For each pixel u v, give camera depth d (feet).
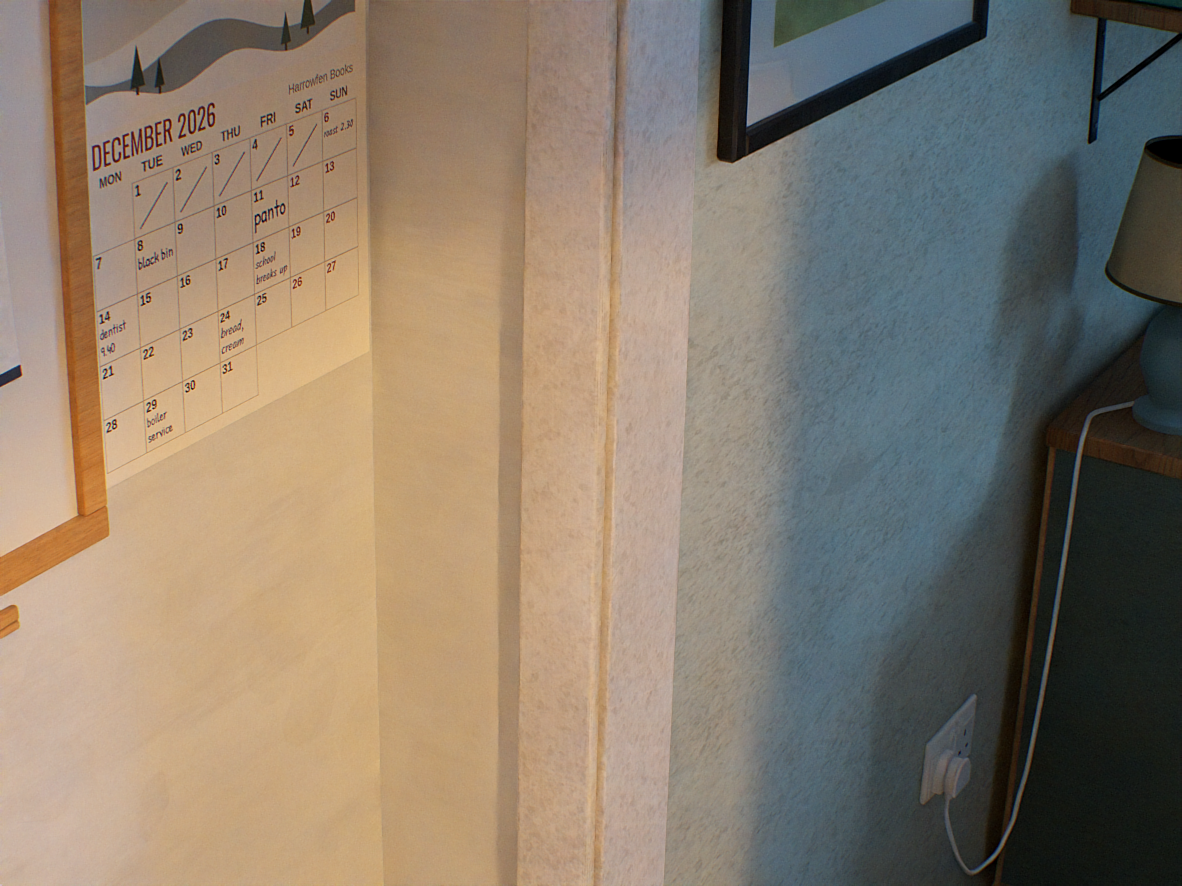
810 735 7.864
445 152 5.295
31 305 4.476
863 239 7.246
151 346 4.858
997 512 9.069
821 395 7.241
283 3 4.963
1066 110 8.709
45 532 4.674
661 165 5.203
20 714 4.780
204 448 5.134
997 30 7.870
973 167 7.957
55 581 4.787
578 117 5.016
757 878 7.765
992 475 8.905
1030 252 8.698
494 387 5.459
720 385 6.589
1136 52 9.354
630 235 5.155
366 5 5.254
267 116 5.014
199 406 5.051
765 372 6.834
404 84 5.288
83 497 4.725
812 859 8.188
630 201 5.118
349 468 5.657
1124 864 9.686
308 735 5.773
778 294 6.786
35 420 4.568
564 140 5.057
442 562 5.736
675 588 5.790
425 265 5.440
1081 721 9.562
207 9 4.746
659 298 5.347
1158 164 8.674
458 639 5.799
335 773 5.924
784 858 7.941
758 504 7.016
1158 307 10.503
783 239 6.728
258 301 5.148
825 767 8.068
